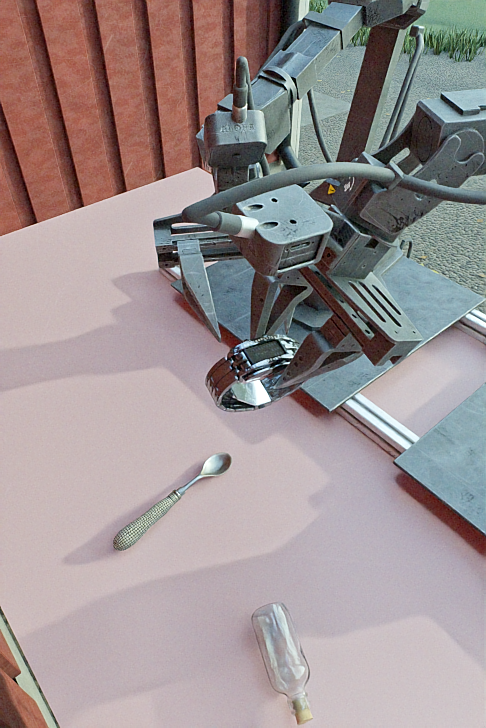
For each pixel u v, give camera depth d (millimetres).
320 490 660
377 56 684
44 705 1155
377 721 485
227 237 473
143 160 2187
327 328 369
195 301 468
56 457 698
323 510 640
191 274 446
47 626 546
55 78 1792
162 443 713
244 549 605
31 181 1927
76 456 699
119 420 742
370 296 360
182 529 623
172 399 770
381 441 700
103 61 1876
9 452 704
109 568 590
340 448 706
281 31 2251
